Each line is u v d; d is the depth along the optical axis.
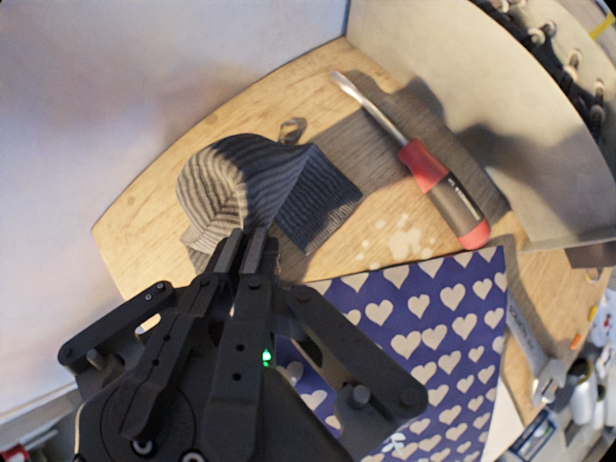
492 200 0.198
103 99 0.113
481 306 0.178
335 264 0.192
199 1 0.102
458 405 0.170
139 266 0.190
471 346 0.177
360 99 0.198
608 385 0.837
